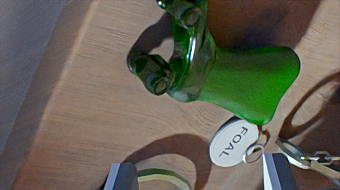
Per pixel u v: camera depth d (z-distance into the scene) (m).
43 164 0.413
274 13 0.435
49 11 0.428
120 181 0.259
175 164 0.463
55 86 0.392
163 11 0.397
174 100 0.434
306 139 0.511
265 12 0.431
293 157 0.475
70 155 0.419
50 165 0.416
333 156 0.489
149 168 0.454
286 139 0.501
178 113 0.441
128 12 0.386
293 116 0.492
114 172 0.269
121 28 0.390
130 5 0.385
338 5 0.457
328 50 0.474
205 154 0.471
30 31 0.444
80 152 0.421
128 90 0.414
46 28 0.428
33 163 0.410
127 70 0.406
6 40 0.469
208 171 0.481
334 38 0.471
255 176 0.506
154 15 0.395
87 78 0.396
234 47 0.434
